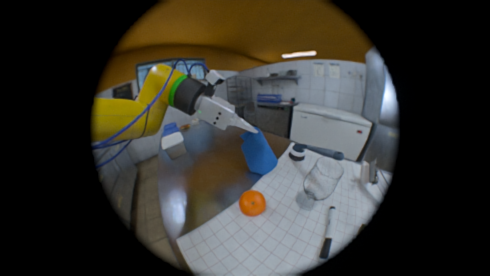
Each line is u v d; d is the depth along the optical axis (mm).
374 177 99
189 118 2197
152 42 837
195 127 802
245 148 343
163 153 424
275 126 1748
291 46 1942
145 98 149
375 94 481
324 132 1148
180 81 174
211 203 206
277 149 430
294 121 1486
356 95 949
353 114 947
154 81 149
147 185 890
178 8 422
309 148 284
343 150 956
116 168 448
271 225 144
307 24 865
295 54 2479
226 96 2855
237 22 1061
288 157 367
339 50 1294
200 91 212
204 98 199
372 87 530
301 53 2244
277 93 2255
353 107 1063
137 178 927
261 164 290
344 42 879
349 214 92
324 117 1092
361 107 929
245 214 160
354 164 228
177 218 145
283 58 3065
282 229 130
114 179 344
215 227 143
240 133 624
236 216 173
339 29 608
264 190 242
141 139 1365
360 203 96
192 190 240
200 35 1277
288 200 199
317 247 65
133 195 624
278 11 722
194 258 63
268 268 53
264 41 1835
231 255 84
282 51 2394
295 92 1909
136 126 129
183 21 718
